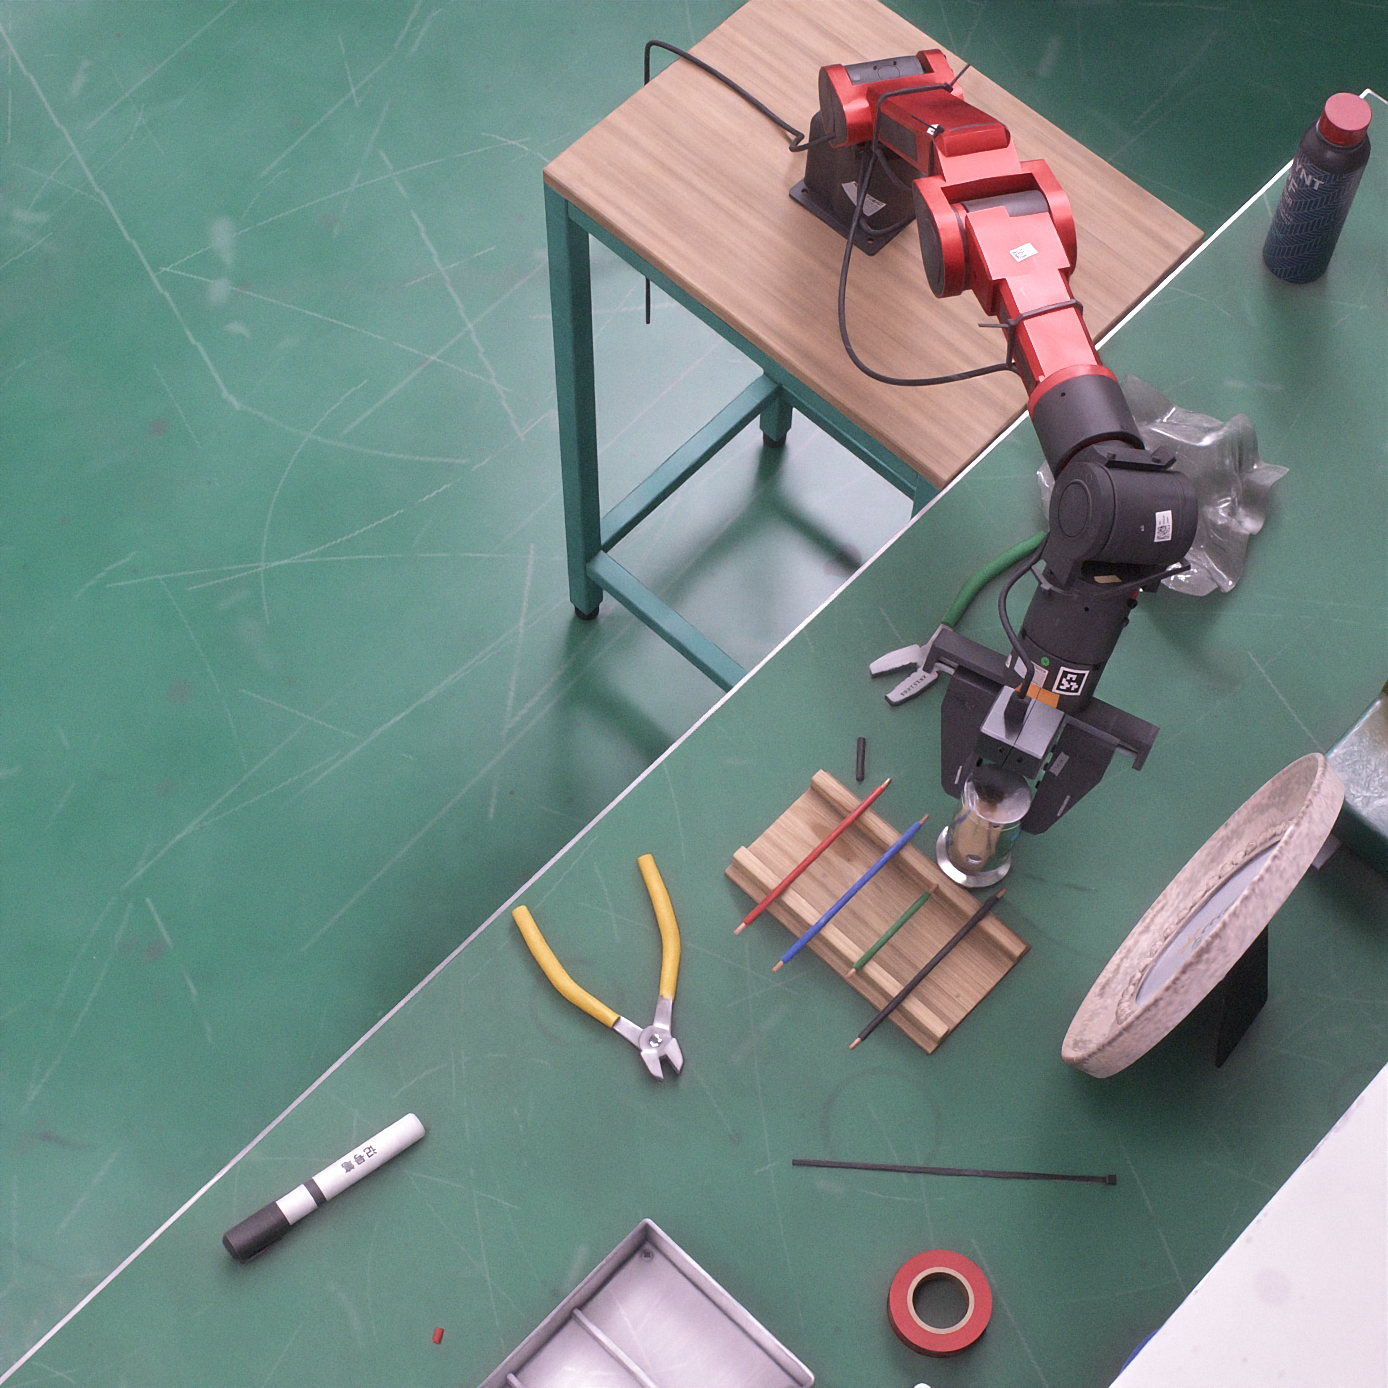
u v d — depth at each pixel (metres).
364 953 2.471
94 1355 1.480
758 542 2.689
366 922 2.485
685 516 2.702
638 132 2.003
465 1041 1.574
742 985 1.594
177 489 2.709
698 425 2.755
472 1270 1.508
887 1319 1.498
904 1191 1.534
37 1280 2.317
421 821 2.536
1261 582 1.732
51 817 2.532
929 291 1.936
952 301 1.932
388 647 2.625
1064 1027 1.584
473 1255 1.512
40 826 2.527
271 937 2.477
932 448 1.871
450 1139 1.545
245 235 2.865
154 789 2.548
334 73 2.976
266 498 2.706
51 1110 2.392
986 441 1.875
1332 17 3.040
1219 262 1.856
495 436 2.745
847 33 2.054
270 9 3.021
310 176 2.905
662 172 1.985
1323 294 1.845
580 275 2.101
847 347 1.722
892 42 2.050
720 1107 1.557
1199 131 2.954
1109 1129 1.553
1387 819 1.597
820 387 1.898
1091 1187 1.536
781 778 1.660
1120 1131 1.553
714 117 2.011
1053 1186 1.537
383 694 2.600
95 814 2.534
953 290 1.616
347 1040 2.429
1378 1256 0.858
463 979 1.593
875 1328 1.495
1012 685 1.526
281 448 2.735
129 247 2.856
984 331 1.920
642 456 2.736
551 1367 1.479
